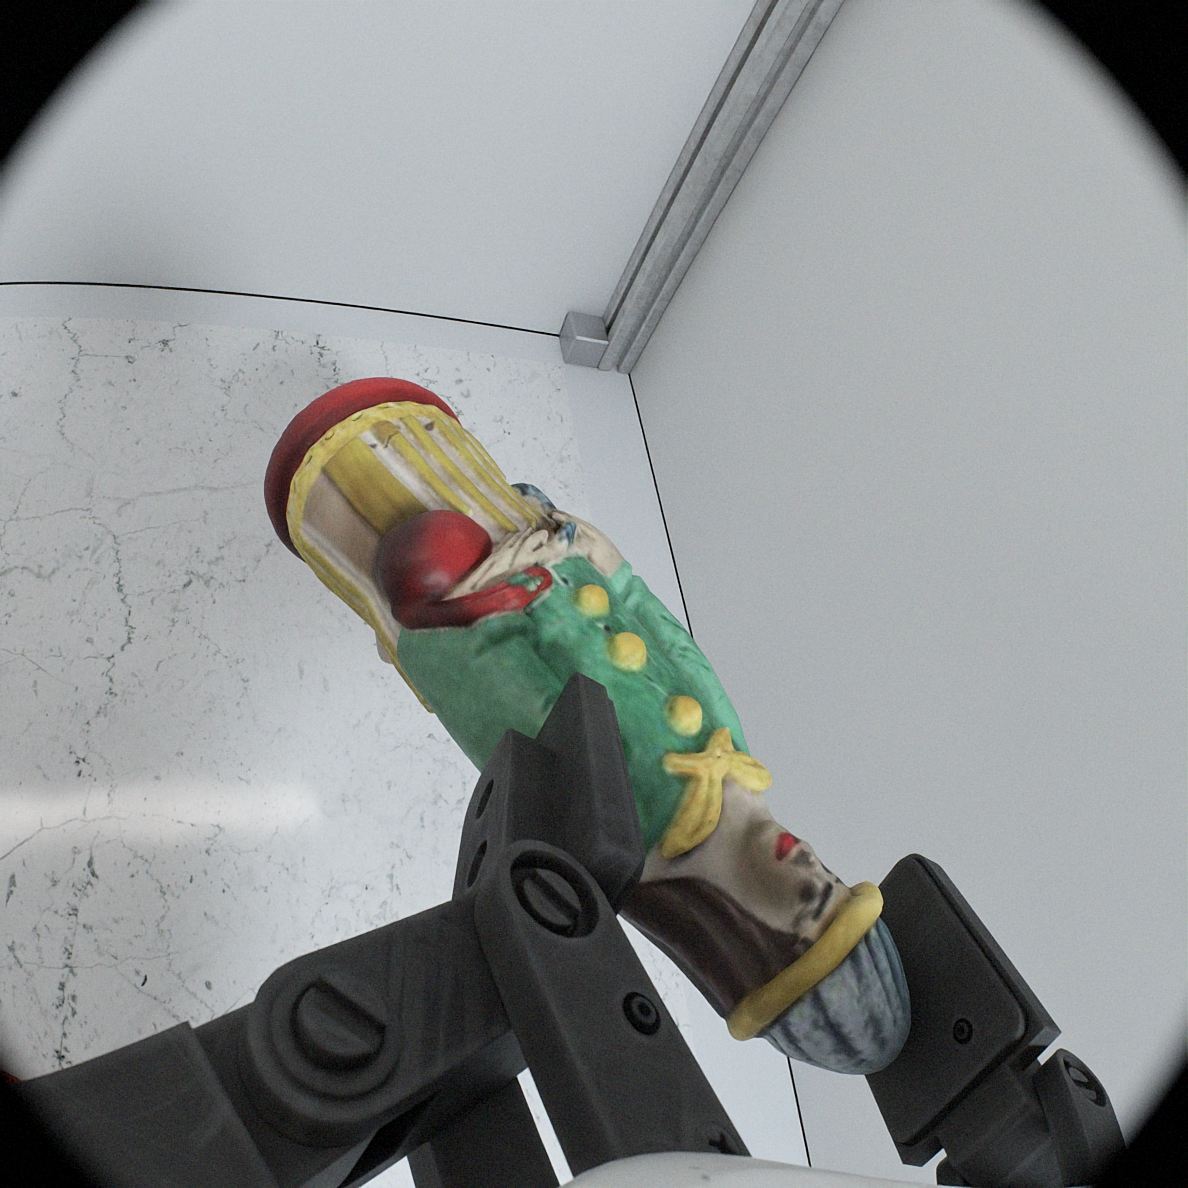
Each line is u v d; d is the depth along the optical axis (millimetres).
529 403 469
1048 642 223
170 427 357
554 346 502
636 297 451
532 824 73
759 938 100
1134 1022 186
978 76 228
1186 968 171
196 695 312
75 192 315
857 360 303
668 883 108
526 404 467
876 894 100
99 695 293
